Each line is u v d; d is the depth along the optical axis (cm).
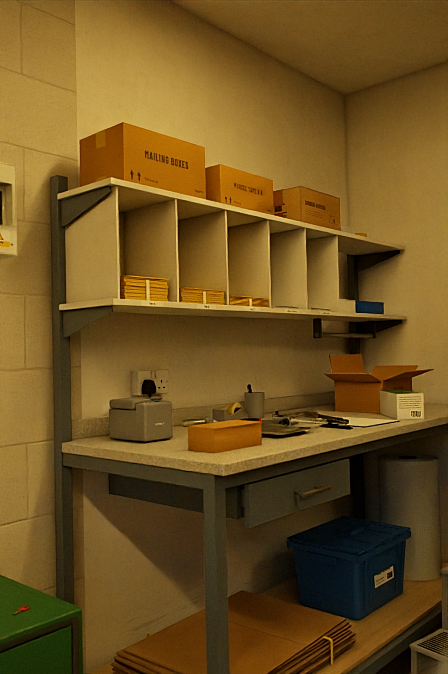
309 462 184.7
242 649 195.4
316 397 304.0
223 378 261.6
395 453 299.9
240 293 244.5
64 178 200.7
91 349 213.6
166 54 244.2
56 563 197.7
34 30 201.8
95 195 187.7
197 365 250.6
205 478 156.2
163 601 233.2
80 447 189.9
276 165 293.5
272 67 293.9
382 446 216.8
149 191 191.9
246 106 278.9
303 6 251.8
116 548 218.3
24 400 194.6
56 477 198.0
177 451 173.3
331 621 214.2
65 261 199.9
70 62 211.5
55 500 198.2
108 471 181.9
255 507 166.1
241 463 157.2
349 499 329.7
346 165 339.4
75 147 211.7
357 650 211.7
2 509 188.0
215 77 264.5
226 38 270.6
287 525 289.9
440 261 305.4
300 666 191.7
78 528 207.3
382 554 246.0
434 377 307.0
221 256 219.6
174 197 199.6
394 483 278.1
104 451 182.3
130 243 215.4
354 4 251.2
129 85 230.0
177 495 181.3
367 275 331.1
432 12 258.5
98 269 188.9
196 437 172.9
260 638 202.9
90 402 212.5
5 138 193.0
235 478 160.7
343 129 338.4
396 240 320.4
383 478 283.1
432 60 301.7
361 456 328.0
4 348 190.3
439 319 305.5
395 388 272.6
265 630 208.6
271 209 239.9
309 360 307.5
